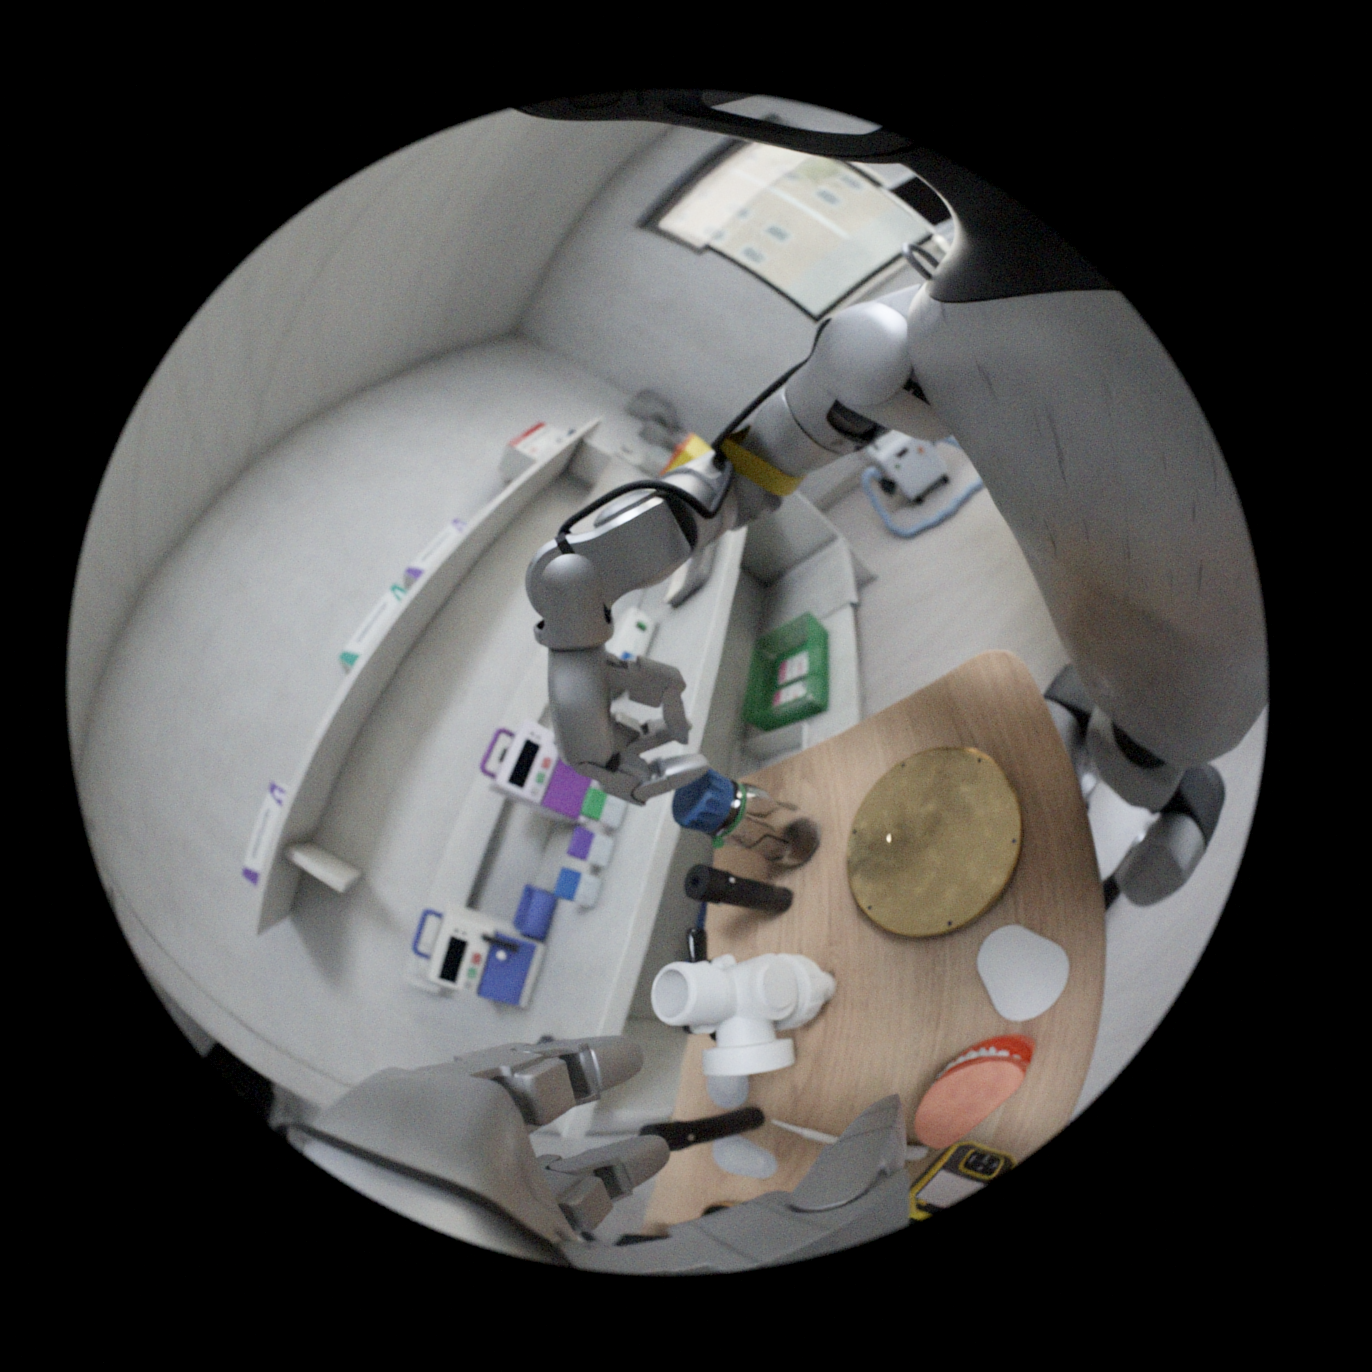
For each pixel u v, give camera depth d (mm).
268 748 538
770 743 1151
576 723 227
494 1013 615
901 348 97
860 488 2087
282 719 584
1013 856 150
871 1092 117
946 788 222
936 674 1115
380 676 705
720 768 1298
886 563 1596
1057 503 70
